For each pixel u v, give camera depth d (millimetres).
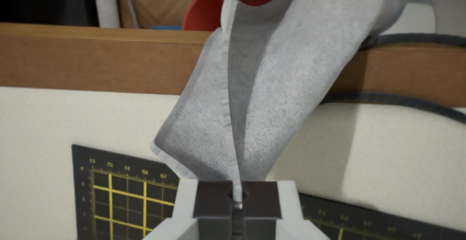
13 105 277
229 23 167
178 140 149
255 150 128
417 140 214
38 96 269
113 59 244
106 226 293
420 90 205
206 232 100
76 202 292
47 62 257
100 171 276
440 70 199
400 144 217
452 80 200
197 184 109
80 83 257
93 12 1092
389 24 294
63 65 255
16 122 282
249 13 337
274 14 293
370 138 220
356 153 226
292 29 204
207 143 156
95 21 1104
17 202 310
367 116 216
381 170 226
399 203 230
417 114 209
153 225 281
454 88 201
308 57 164
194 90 184
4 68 268
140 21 1101
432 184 221
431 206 226
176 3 1055
